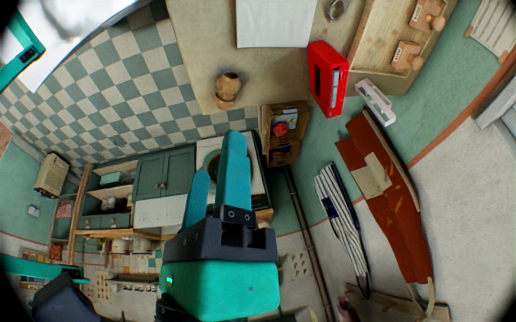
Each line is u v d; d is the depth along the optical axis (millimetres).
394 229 490
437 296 273
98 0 165
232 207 91
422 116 369
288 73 290
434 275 310
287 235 1666
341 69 207
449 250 277
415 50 242
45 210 877
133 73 876
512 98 100
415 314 325
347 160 701
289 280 1399
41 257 618
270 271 74
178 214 1176
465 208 245
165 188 1309
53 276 101
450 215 292
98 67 720
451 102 266
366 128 592
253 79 286
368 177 623
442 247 304
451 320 182
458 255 242
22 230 500
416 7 172
